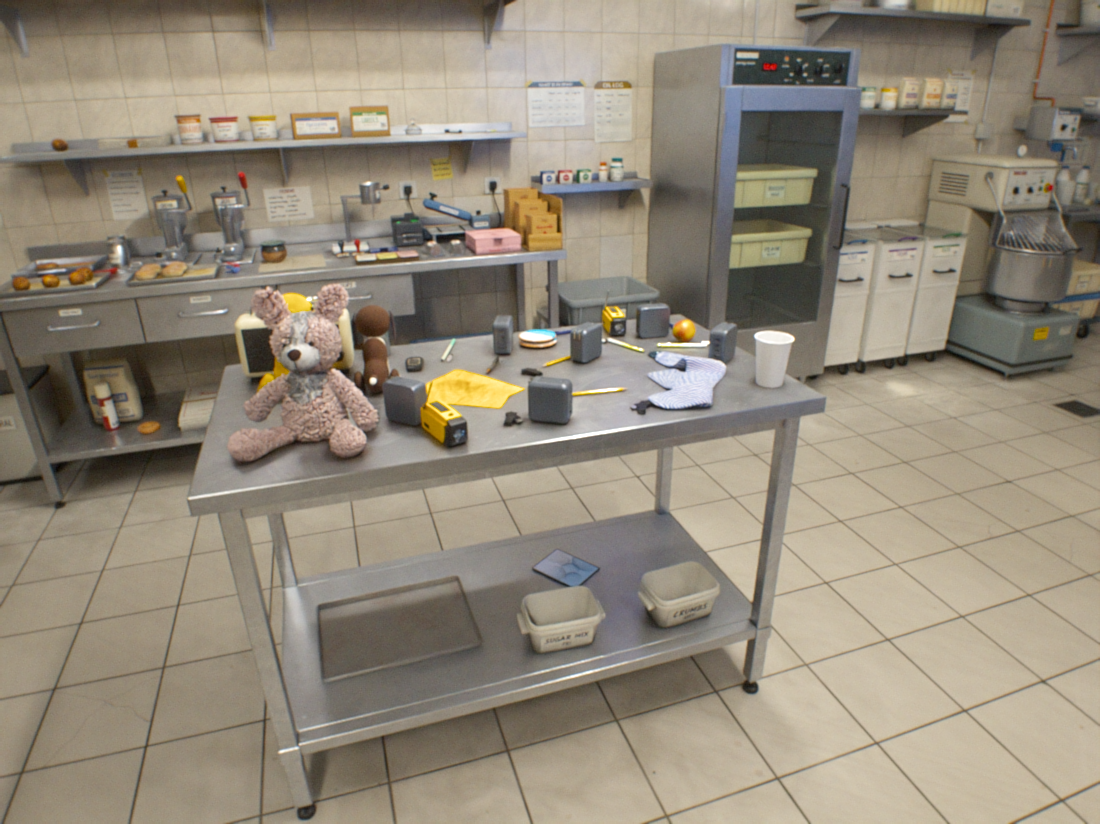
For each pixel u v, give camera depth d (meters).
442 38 3.237
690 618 1.841
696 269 3.455
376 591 1.953
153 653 2.088
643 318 1.913
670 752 1.755
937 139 4.316
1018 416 3.579
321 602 1.941
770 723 1.832
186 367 3.435
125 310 2.644
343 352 1.675
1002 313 4.012
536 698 1.926
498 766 1.725
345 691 1.642
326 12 3.047
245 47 3.001
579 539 2.211
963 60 4.158
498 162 3.537
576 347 1.745
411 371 1.725
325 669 1.704
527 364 1.759
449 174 3.483
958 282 4.091
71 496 2.953
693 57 3.191
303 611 1.906
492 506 2.854
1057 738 1.750
